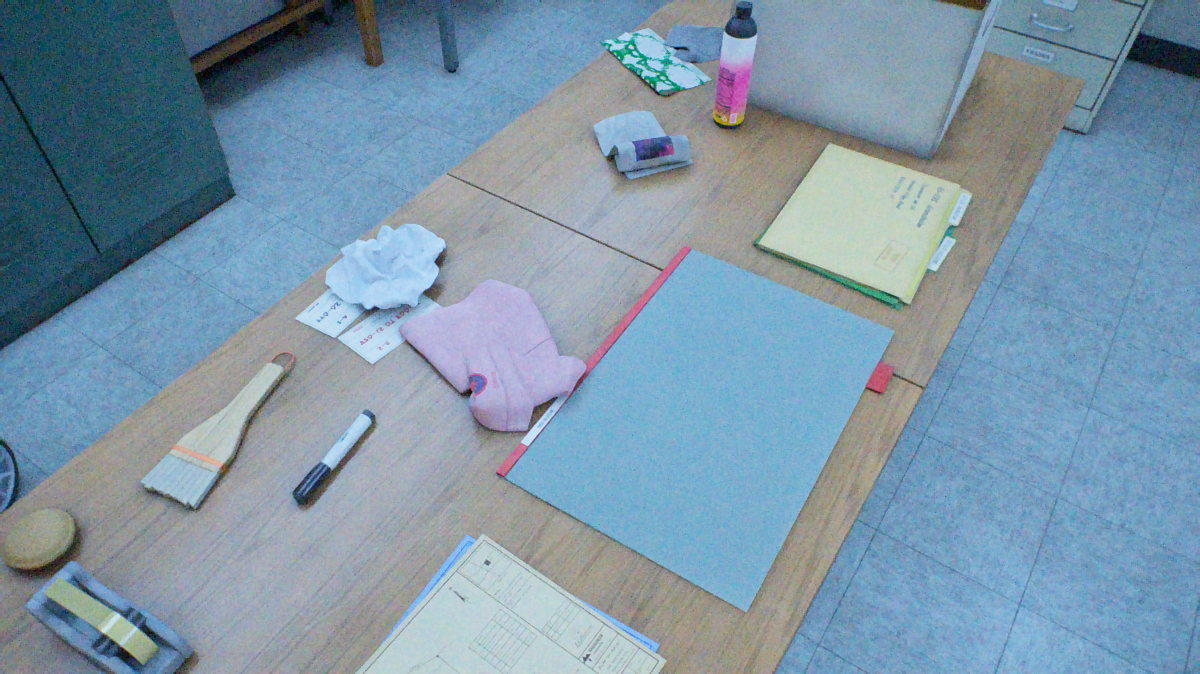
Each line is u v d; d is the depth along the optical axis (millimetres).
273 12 3120
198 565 910
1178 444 1987
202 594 888
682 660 847
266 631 863
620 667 840
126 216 2266
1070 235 2485
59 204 2095
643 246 1261
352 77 3023
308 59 3103
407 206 1318
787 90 1462
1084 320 2254
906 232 1271
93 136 2095
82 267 2243
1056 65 2738
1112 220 2533
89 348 2154
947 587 1741
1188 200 2602
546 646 853
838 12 1329
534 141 1436
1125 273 2379
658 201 1332
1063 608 1712
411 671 835
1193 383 2112
